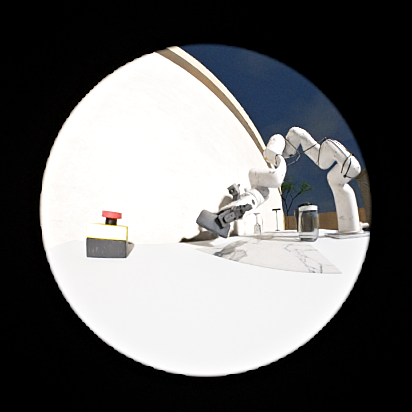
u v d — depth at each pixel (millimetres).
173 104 419
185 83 518
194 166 495
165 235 352
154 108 332
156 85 320
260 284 76
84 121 121
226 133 857
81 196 158
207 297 64
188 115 503
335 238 173
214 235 541
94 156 181
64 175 110
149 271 97
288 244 234
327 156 188
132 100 242
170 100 402
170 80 396
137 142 291
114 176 238
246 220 864
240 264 138
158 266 117
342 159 131
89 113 124
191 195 462
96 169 191
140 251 168
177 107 440
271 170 275
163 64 325
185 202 434
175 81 432
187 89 528
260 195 311
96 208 194
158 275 92
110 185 228
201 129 578
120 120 227
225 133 840
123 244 118
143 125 302
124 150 257
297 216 603
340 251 81
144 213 307
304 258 109
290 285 60
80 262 56
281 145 307
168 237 359
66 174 115
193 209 461
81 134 128
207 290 74
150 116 321
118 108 206
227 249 240
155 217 334
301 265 90
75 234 136
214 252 211
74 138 112
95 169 189
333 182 212
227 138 846
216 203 584
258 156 1848
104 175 213
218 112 848
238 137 1110
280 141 306
